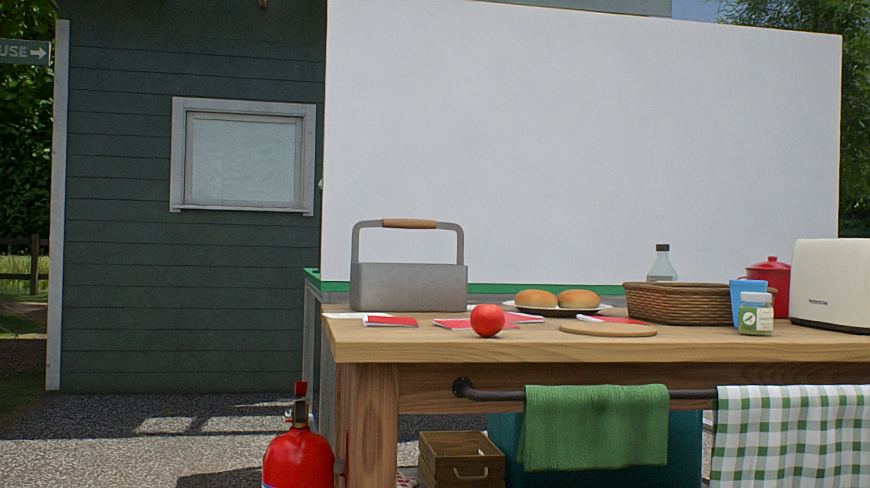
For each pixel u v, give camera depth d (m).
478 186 2.608
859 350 1.406
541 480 2.185
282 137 5.287
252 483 3.274
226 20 5.193
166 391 5.119
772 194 2.844
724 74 2.803
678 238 2.764
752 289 1.553
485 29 2.614
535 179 2.651
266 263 5.233
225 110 5.184
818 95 2.886
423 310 1.800
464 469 2.177
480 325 1.318
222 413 4.580
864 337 1.494
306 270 3.380
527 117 2.645
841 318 1.568
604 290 2.711
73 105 5.023
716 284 1.874
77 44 5.027
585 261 2.689
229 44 5.196
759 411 1.317
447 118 2.586
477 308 1.326
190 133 5.168
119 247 5.073
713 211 2.794
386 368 1.295
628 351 1.329
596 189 2.698
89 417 4.395
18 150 39.249
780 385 1.438
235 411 4.643
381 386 1.294
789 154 2.860
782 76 2.854
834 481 1.338
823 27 17.576
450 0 2.588
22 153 39.562
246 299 5.211
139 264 5.091
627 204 2.723
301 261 5.275
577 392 1.267
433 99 2.576
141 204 5.097
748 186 2.824
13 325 8.762
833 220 2.899
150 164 5.107
